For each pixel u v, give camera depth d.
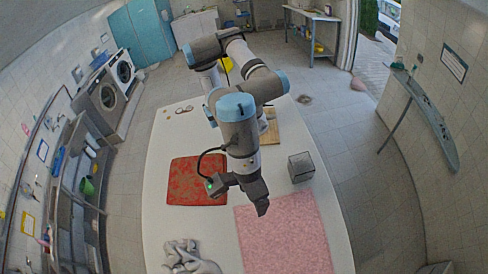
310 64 2.467
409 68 0.910
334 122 1.763
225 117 0.247
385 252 0.676
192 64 0.429
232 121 0.247
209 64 0.446
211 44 0.411
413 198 0.882
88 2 0.858
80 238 0.740
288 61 2.709
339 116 1.806
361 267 0.697
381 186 1.158
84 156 1.538
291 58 2.770
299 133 0.709
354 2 1.403
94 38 1.702
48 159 0.656
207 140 0.756
